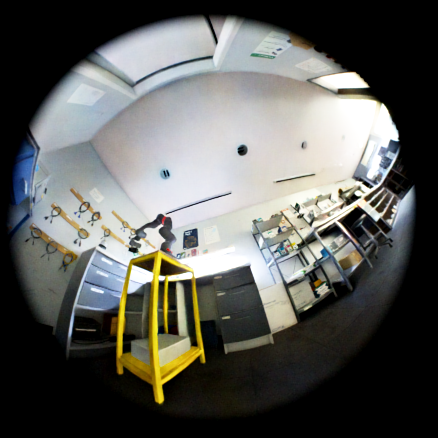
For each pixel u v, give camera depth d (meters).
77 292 0.250
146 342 0.287
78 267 0.422
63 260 0.333
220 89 0.658
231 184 1.771
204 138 1.149
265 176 1.709
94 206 0.840
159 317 0.814
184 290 1.037
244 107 0.845
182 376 0.178
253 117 0.948
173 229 2.396
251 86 0.606
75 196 0.569
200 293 1.260
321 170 1.606
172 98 0.679
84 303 0.257
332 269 0.821
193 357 0.293
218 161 1.431
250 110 0.873
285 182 1.846
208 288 1.289
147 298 0.854
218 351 0.457
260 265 1.338
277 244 1.464
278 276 1.138
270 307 0.708
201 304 1.143
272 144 1.251
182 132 1.041
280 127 1.024
